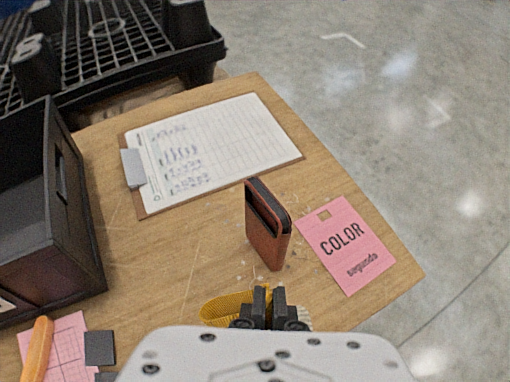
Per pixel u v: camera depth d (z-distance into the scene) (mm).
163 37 808
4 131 427
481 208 1409
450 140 1701
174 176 545
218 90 697
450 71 2201
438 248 1281
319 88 1934
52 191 336
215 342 102
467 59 2382
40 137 480
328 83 1971
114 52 807
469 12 3324
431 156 1614
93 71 729
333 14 2685
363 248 471
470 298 1130
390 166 1562
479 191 1475
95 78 703
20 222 471
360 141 1662
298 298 427
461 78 2154
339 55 2200
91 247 431
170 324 400
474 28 2942
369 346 100
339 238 481
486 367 937
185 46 776
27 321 380
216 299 224
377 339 105
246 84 711
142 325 397
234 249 471
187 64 795
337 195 531
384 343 102
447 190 1476
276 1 2833
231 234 486
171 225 493
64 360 352
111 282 432
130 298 419
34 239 453
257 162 566
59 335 373
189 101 673
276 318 149
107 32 855
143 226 490
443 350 1009
